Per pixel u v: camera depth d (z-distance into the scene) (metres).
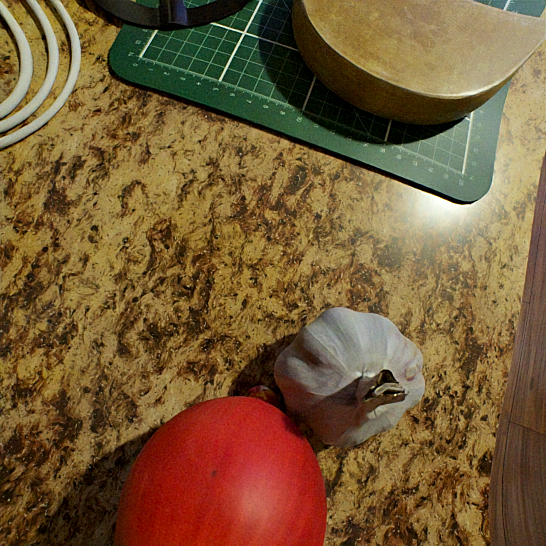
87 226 0.162
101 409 0.147
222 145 0.176
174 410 0.150
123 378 0.150
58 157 0.167
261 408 0.115
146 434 0.147
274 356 0.158
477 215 0.182
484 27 0.166
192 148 0.175
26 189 0.163
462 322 0.169
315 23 0.163
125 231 0.163
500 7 0.208
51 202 0.163
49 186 0.164
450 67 0.162
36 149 0.167
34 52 0.178
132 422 0.147
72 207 0.163
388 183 0.181
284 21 0.193
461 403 0.161
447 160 0.184
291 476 0.093
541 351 1.141
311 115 0.181
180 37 0.185
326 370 0.119
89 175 0.167
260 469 0.090
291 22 0.194
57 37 0.181
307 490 0.094
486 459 0.157
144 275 0.160
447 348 0.166
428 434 0.157
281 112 0.180
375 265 0.171
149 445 0.102
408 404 0.124
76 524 0.137
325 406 0.117
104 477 0.141
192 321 0.158
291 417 0.153
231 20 0.190
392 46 0.161
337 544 0.144
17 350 0.148
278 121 0.179
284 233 0.170
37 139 0.168
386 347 0.119
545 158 1.301
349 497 0.149
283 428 0.108
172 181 0.170
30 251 0.157
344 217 0.175
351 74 0.164
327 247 0.171
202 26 0.188
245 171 0.175
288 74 0.185
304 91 0.184
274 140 0.180
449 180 0.182
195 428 0.101
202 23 0.186
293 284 0.165
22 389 0.145
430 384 0.162
